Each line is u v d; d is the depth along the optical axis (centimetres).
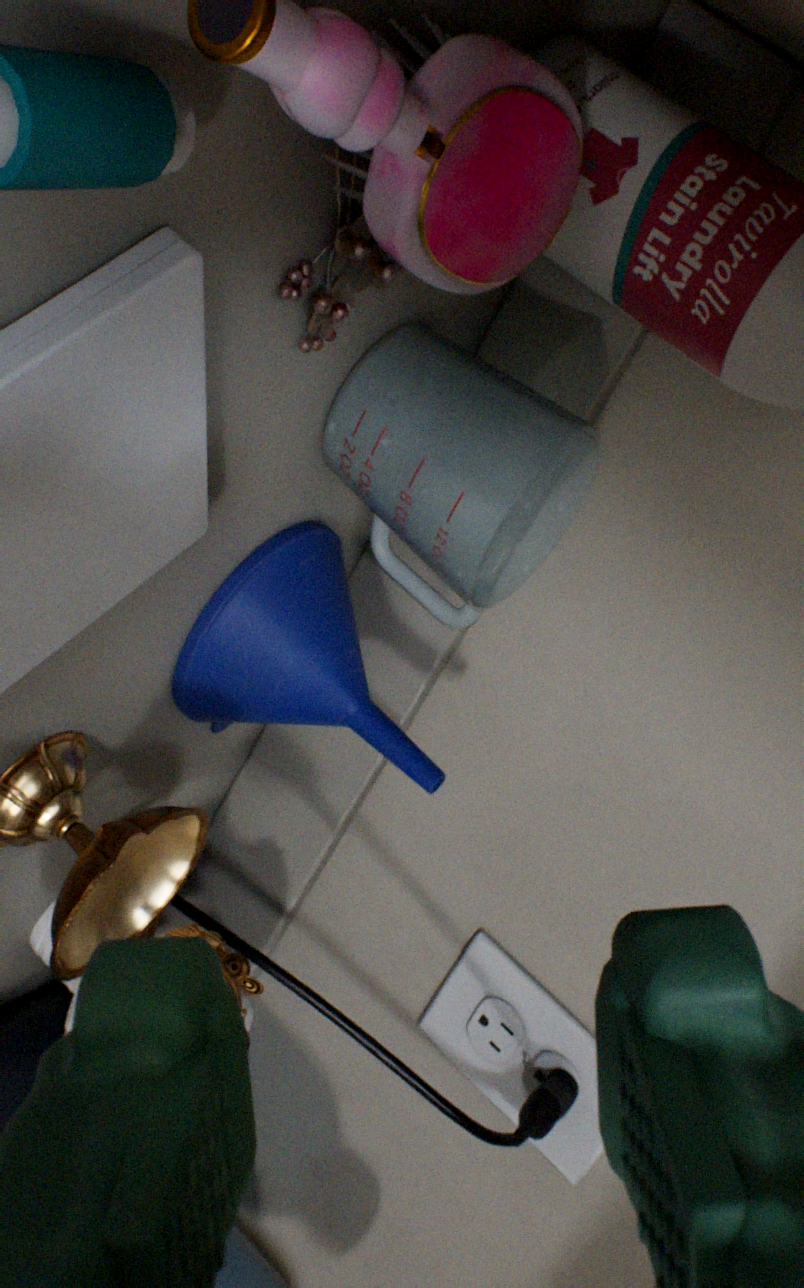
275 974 68.2
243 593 66.5
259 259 53.0
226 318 53.6
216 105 46.1
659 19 67.2
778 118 66.0
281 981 68.3
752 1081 14.9
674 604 71.0
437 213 49.4
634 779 73.0
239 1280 88.4
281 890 82.2
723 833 71.1
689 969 15.5
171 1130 14.7
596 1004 16.5
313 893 83.1
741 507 69.0
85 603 54.4
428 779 67.4
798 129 66.2
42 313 44.7
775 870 70.0
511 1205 78.9
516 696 75.6
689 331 57.1
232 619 66.5
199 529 57.8
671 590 71.0
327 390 63.2
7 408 44.0
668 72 67.1
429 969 79.9
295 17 40.2
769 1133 14.3
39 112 35.2
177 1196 14.2
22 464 46.2
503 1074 77.7
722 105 66.1
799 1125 14.4
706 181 55.9
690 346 57.8
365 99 43.3
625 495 71.6
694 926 16.0
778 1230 13.1
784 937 70.2
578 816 74.6
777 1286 12.7
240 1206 87.8
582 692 73.8
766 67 65.1
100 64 38.4
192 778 78.0
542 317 71.1
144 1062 15.6
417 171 48.0
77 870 58.9
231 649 67.0
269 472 63.6
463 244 51.5
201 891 84.9
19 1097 70.6
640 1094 15.3
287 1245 86.4
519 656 75.3
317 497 68.9
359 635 78.0
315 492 68.4
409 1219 82.2
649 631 71.8
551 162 52.5
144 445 51.0
